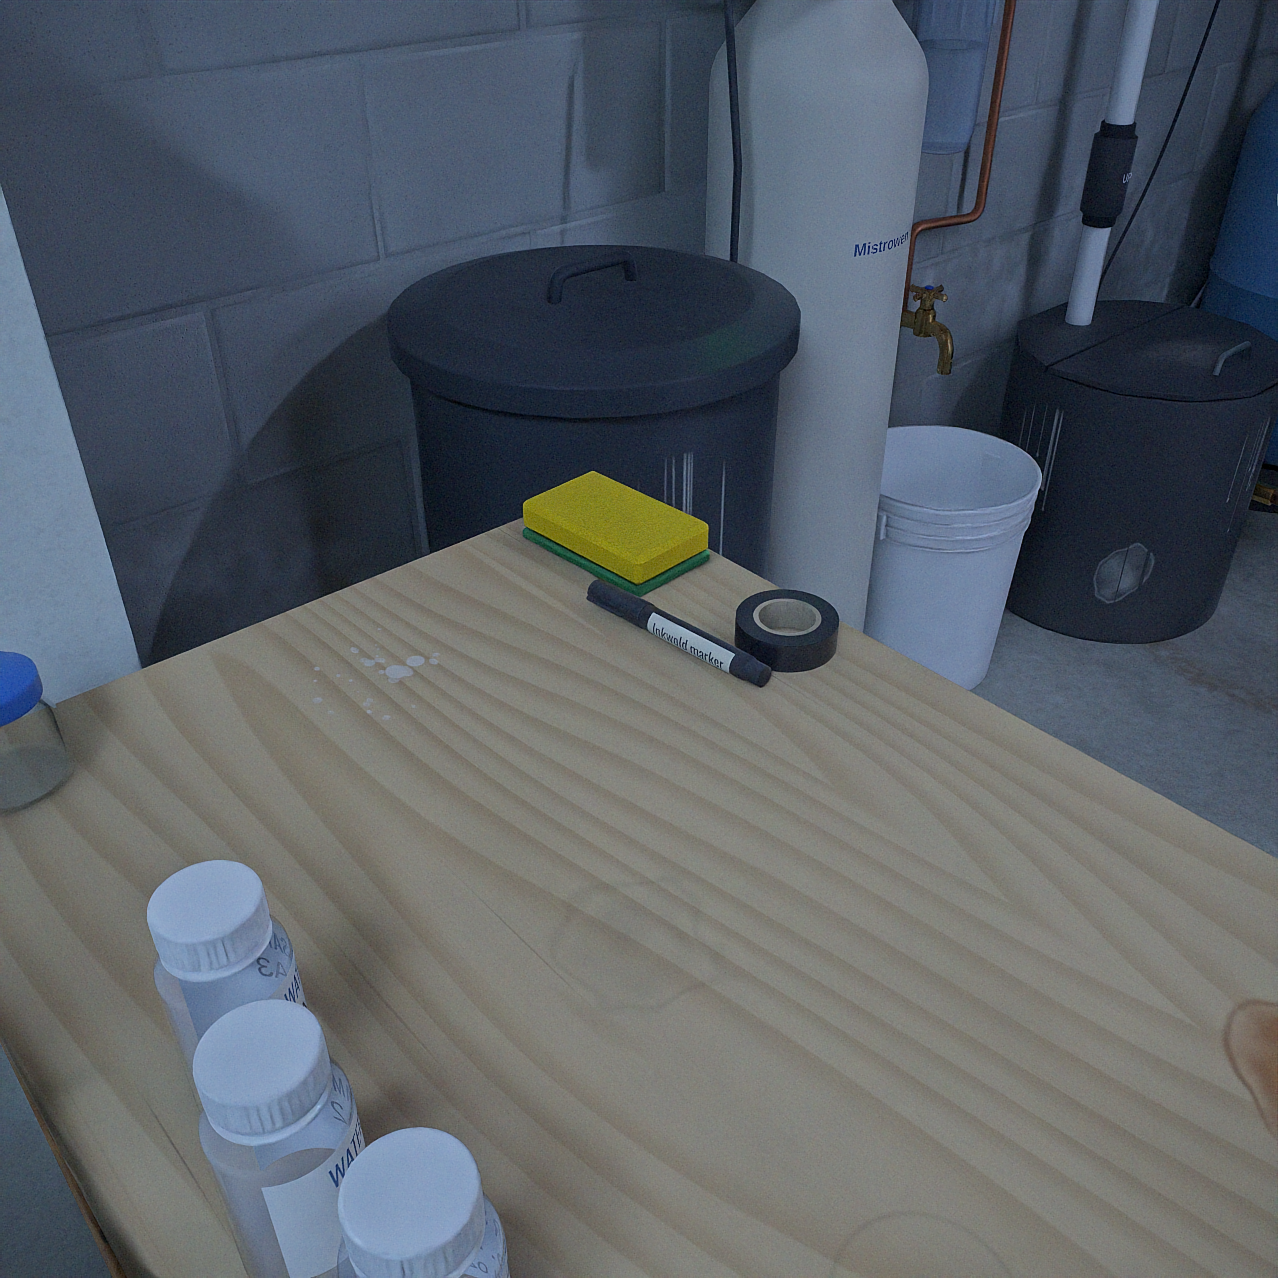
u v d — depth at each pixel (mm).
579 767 645
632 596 753
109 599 727
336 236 1263
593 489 842
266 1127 366
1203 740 1922
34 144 1042
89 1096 482
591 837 602
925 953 541
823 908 563
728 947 544
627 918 558
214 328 1220
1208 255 2623
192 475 1270
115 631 739
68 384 1146
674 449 1120
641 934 550
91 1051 499
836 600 1671
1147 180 2313
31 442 658
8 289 618
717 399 1095
